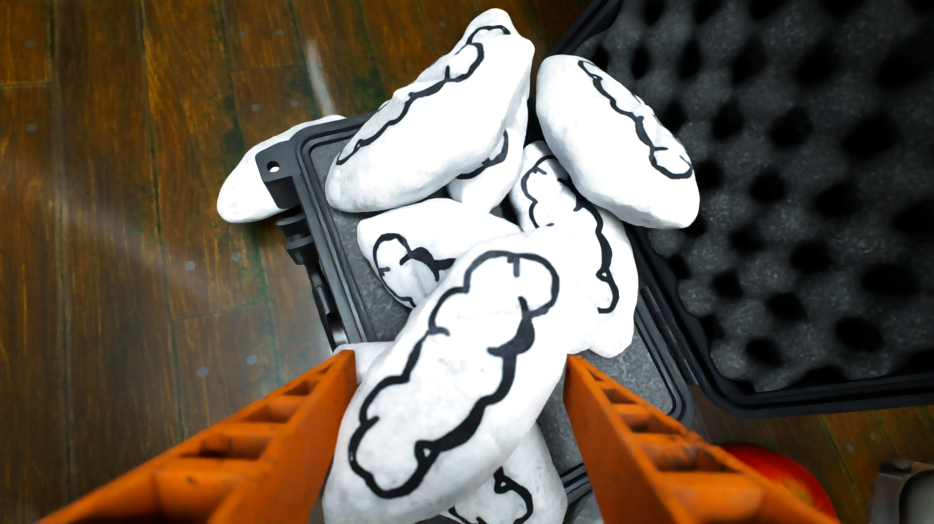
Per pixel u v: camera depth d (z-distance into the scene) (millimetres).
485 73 132
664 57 172
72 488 189
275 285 235
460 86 135
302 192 180
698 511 68
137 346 211
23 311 206
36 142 231
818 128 138
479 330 104
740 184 162
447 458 99
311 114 272
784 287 155
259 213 212
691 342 186
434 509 101
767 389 164
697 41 160
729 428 266
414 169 142
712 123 169
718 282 181
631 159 145
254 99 267
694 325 184
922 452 291
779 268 157
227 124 258
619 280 162
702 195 173
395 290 160
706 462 77
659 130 159
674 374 188
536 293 109
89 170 233
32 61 245
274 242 242
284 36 286
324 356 228
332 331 170
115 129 243
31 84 240
